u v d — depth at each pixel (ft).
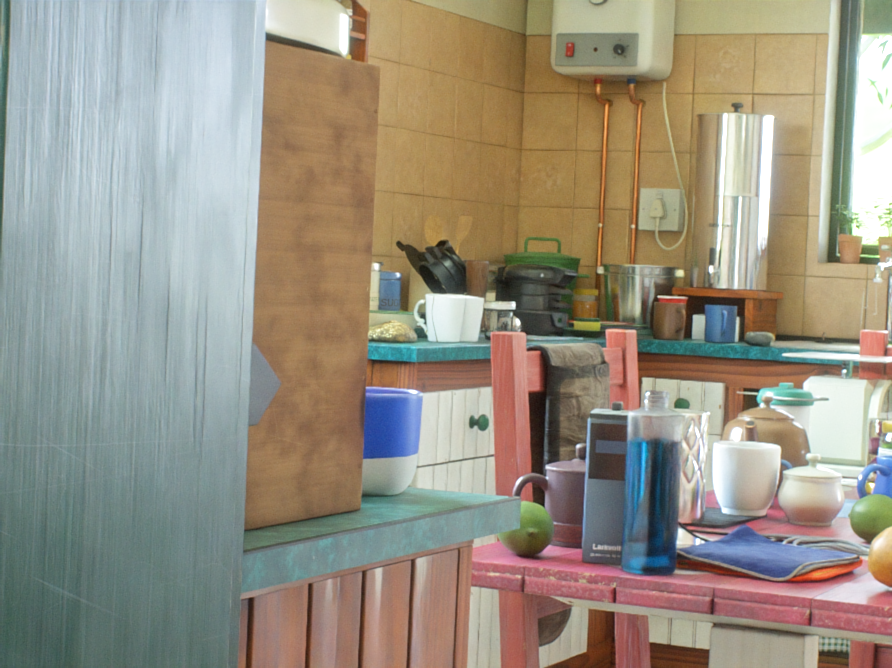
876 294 18.646
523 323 16.573
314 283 4.304
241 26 3.012
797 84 18.940
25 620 2.625
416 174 18.105
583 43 18.918
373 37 17.251
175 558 2.931
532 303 16.610
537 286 16.611
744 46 19.151
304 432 4.300
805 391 10.957
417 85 18.026
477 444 14.844
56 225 2.639
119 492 2.797
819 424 11.599
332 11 4.305
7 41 2.531
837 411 11.554
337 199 4.374
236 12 2.998
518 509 4.945
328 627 4.254
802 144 18.924
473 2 18.981
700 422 8.965
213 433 3.004
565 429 8.818
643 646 9.687
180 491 2.933
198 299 2.948
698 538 8.011
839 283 18.788
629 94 19.262
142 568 2.857
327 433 4.390
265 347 4.139
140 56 2.786
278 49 4.122
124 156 2.765
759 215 18.372
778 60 19.014
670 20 19.165
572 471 8.069
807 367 17.028
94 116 2.699
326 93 4.306
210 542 3.013
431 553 4.672
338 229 4.385
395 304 15.988
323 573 4.091
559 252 19.458
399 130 17.768
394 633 4.528
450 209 18.755
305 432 4.304
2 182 2.537
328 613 4.251
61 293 2.656
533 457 8.922
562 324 16.646
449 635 4.785
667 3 19.068
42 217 2.611
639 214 19.439
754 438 10.099
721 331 17.505
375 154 4.517
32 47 2.574
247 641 3.981
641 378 17.641
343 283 4.417
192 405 2.949
